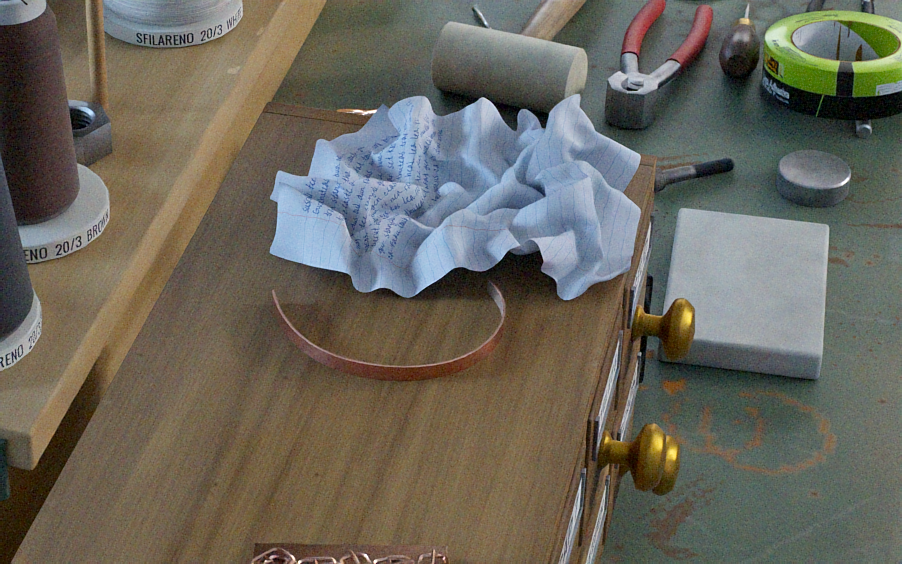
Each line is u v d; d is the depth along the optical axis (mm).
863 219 1610
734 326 1469
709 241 1547
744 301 1492
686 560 1319
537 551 1021
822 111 1693
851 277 1552
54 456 1339
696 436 1410
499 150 1280
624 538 1333
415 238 1199
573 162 1223
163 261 1499
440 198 1225
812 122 1714
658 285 1539
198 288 1175
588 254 1193
